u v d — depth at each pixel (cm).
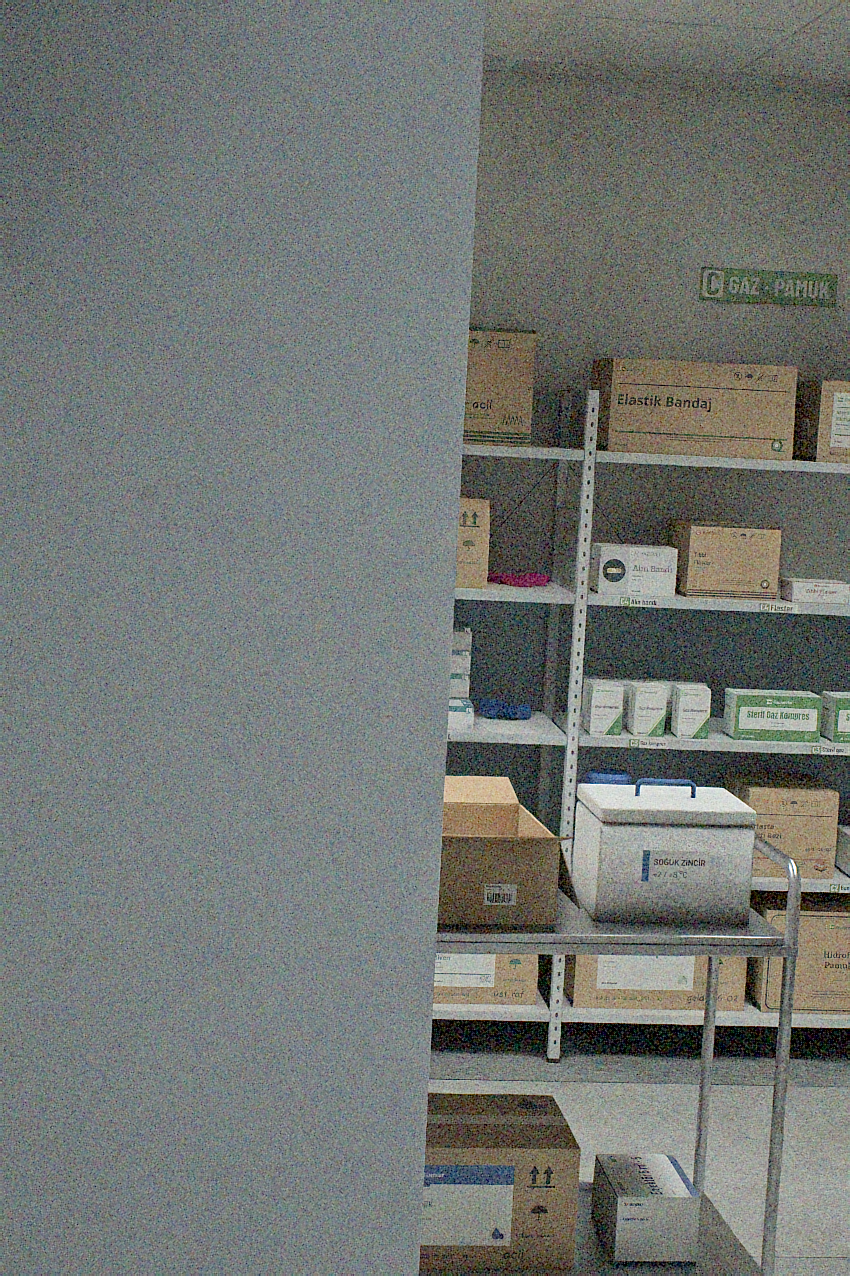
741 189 570.0
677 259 570.5
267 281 135.5
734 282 572.3
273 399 136.6
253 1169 142.8
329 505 138.7
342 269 137.0
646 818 375.5
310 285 136.4
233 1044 141.2
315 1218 144.6
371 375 138.5
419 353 139.3
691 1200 379.5
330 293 136.9
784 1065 368.9
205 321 134.6
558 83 562.0
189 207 133.4
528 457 526.3
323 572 139.1
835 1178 470.6
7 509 132.2
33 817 135.1
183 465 135.3
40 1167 138.2
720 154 568.3
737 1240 394.0
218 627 137.4
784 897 566.4
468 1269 374.1
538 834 381.1
